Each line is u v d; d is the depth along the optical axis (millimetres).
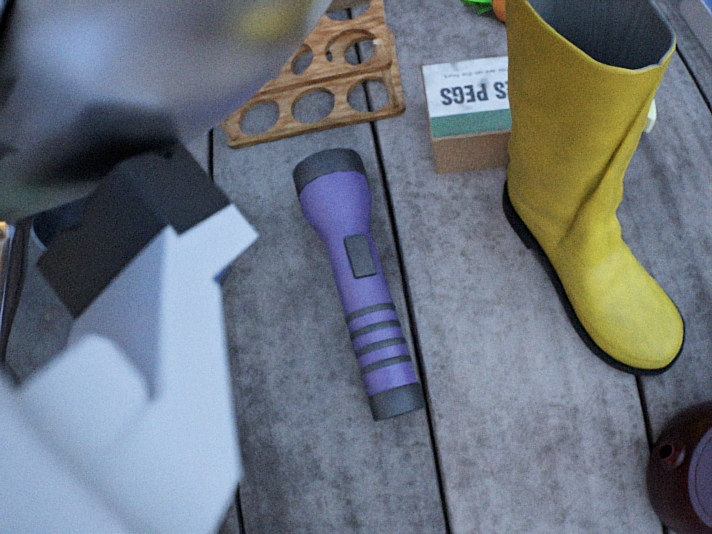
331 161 359
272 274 399
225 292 402
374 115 418
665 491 263
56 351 1363
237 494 357
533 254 363
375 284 344
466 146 359
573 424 321
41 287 1450
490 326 353
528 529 304
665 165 362
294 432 357
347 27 378
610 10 193
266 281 398
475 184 389
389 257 384
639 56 194
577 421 321
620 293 305
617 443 310
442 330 359
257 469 353
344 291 346
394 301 373
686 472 249
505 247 369
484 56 425
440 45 438
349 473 340
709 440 250
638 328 301
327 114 436
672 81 383
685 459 254
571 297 328
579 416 321
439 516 320
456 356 352
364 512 330
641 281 306
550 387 332
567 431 320
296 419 360
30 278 1474
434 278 372
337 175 357
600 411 319
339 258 351
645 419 319
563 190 261
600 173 233
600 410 319
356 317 338
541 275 357
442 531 316
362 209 361
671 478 259
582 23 213
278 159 431
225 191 432
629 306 304
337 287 354
